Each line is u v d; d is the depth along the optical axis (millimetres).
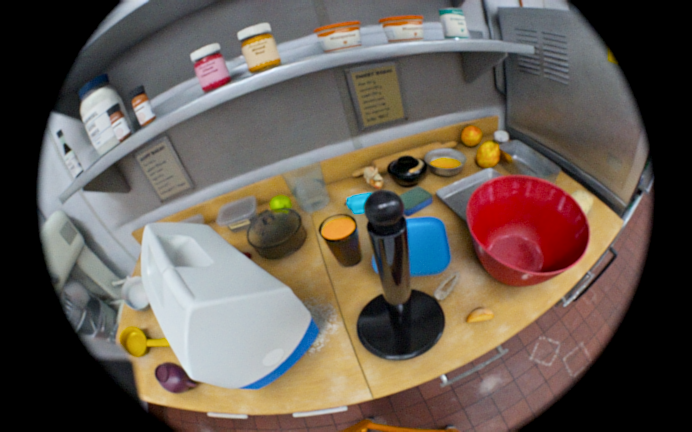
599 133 443
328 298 504
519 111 811
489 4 599
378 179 750
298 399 309
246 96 670
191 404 275
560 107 580
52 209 541
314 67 440
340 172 863
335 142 845
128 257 862
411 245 576
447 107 865
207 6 443
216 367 216
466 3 596
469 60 713
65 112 323
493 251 490
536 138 778
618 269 829
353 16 590
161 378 267
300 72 439
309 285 543
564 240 374
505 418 515
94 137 396
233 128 717
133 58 445
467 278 462
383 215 201
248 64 458
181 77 559
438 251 540
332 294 511
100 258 804
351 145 868
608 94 340
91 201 642
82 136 492
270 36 430
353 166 862
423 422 665
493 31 663
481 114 921
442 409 703
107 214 707
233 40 547
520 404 547
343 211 736
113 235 767
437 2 589
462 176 748
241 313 243
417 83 781
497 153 697
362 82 731
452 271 488
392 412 759
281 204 744
